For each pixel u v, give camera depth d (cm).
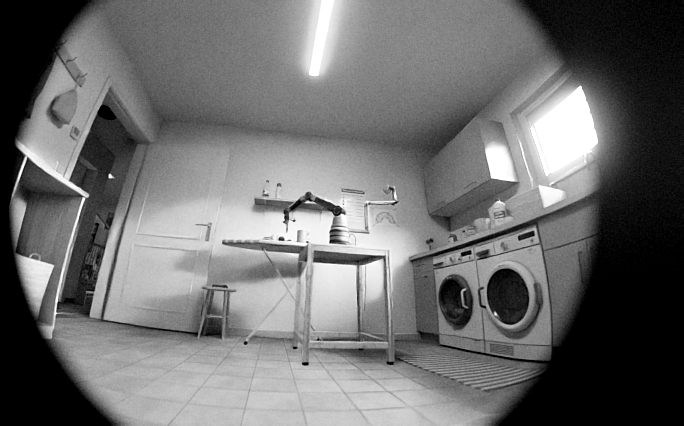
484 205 263.8
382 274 288.0
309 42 216.6
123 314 229.9
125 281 241.2
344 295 275.0
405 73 240.4
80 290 338.4
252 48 224.4
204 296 247.1
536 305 134.3
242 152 322.4
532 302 135.9
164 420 63.5
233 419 71.5
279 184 298.4
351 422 74.2
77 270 340.7
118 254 249.8
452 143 278.3
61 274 127.1
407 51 217.4
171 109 305.6
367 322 267.6
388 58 226.3
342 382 117.2
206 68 246.6
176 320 233.5
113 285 238.5
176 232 263.7
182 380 101.4
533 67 202.5
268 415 76.9
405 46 212.9
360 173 331.7
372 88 262.0
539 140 210.4
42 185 129.5
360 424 72.7
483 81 237.8
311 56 230.2
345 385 112.7
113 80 213.7
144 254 252.5
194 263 253.7
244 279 268.9
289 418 75.7
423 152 356.3
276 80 259.2
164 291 241.8
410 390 104.9
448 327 217.8
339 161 334.4
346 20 195.4
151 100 290.4
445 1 171.5
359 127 323.0
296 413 79.9
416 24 192.6
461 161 260.9
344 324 264.3
